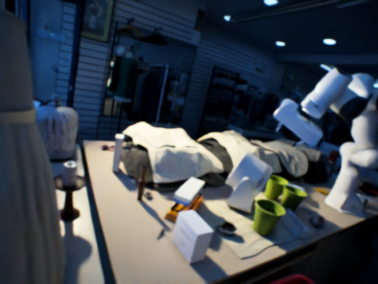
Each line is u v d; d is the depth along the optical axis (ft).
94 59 10.092
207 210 2.901
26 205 1.121
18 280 1.075
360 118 3.474
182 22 11.795
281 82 21.231
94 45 9.874
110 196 2.694
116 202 2.601
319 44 13.928
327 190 4.772
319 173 5.068
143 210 2.579
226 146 4.487
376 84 20.847
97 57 10.127
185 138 4.310
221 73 15.934
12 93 1.029
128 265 1.739
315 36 12.718
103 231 2.062
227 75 16.249
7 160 1.007
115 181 3.101
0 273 0.994
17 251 1.056
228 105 17.489
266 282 3.629
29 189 1.132
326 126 28.059
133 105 10.994
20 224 1.078
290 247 2.444
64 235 1.991
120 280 1.581
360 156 3.495
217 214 2.856
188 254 1.925
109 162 3.686
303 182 4.972
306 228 2.722
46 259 1.305
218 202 3.184
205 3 11.959
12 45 1.005
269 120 20.323
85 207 2.498
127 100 10.159
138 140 3.781
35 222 1.172
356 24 9.944
